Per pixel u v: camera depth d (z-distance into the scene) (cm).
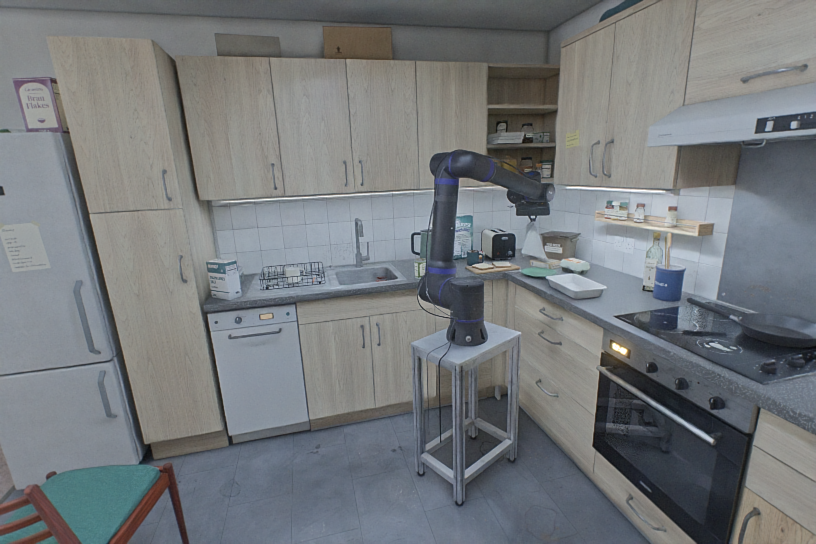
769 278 159.1
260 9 220.1
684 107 148.7
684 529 139.4
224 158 216.9
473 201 293.4
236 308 209.3
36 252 181.4
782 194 151.9
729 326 151.7
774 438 110.4
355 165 234.8
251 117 215.4
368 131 232.1
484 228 300.5
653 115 165.7
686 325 154.2
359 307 230.1
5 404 193.2
